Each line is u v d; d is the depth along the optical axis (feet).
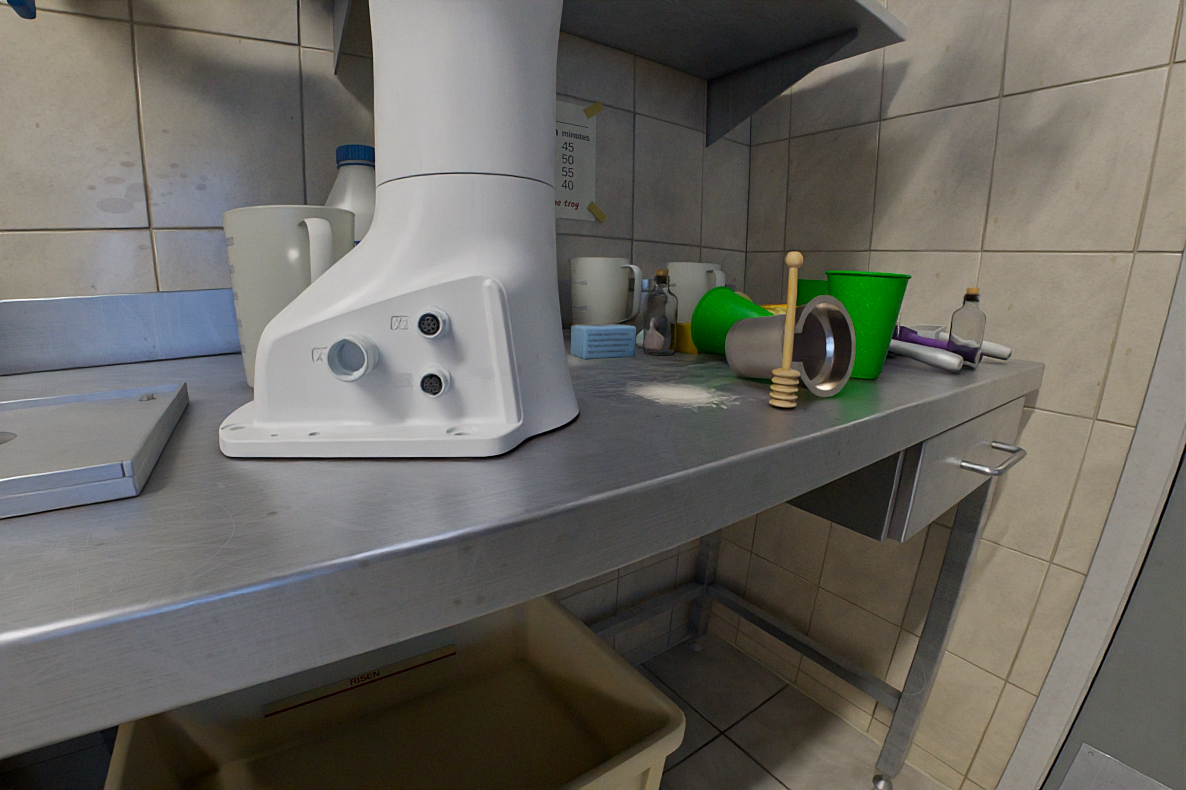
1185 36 1.649
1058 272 2.182
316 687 2.209
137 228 1.841
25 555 0.470
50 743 0.381
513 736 2.291
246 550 0.513
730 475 0.825
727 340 1.468
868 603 3.314
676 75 3.115
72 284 1.755
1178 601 1.915
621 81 2.906
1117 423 2.062
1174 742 1.940
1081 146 2.013
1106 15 1.837
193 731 1.923
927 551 2.932
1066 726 2.317
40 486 0.563
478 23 0.739
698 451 0.858
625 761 1.599
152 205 1.847
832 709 3.625
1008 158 2.276
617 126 2.969
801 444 0.933
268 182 2.068
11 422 0.871
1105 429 2.101
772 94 2.855
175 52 1.751
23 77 1.516
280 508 0.618
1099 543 2.132
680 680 4.063
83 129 1.655
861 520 1.540
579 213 2.948
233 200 2.010
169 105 1.790
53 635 0.369
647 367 1.694
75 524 0.545
